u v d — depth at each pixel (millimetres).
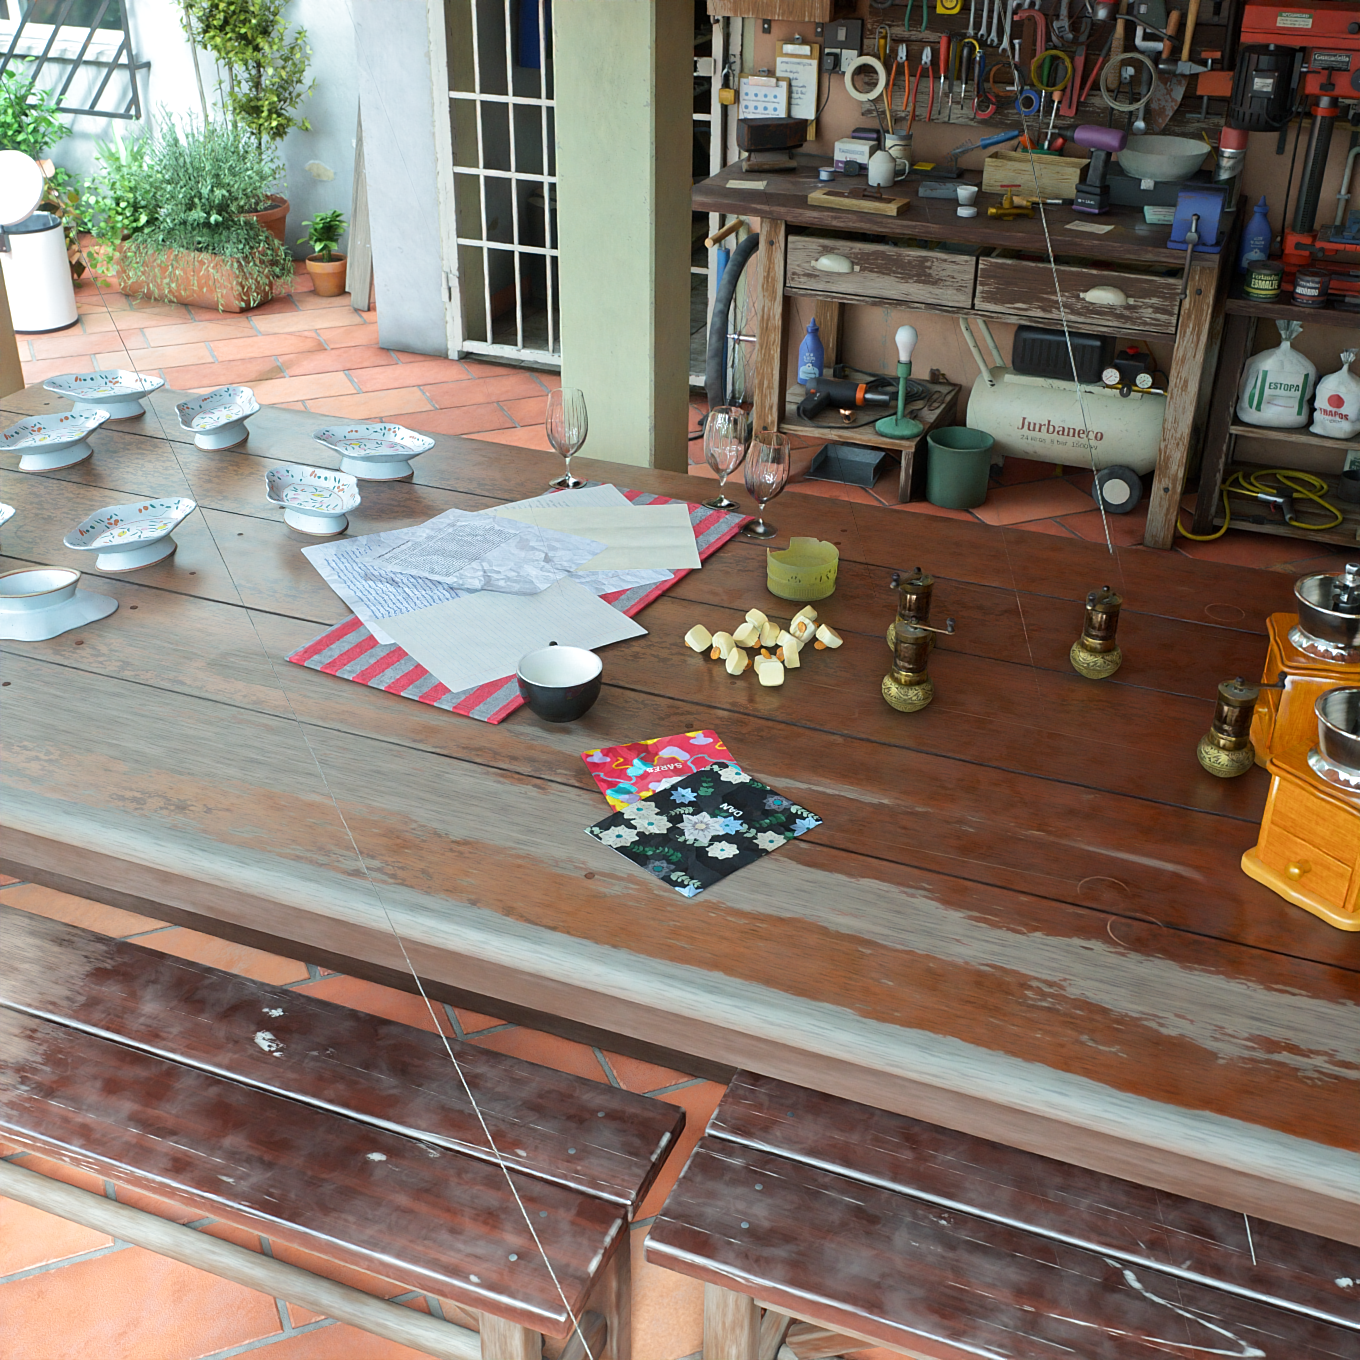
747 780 1830
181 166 5811
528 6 5555
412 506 2476
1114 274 3988
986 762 1871
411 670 2032
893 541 2383
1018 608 2204
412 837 1735
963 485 4418
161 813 1769
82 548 2218
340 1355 2118
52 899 2936
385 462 2545
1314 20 3809
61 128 6356
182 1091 1889
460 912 1625
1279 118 3953
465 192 5312
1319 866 1627
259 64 5951
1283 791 1641
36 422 2637
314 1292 2025
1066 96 4325
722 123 4761
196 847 1715
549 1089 1897
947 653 2093
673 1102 2515
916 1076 1467
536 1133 1837
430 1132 1837
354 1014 2005
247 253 5810
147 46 6329
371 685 2006
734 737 1914
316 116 6190
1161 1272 1688
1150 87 4283
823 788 1823
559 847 1721
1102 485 4412
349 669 2033
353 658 2057
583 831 1747
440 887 1660
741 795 1805
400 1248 1696
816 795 1811
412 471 2583
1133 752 1892
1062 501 4509
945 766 1864
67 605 2136
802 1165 1801
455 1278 1665
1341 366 4447
